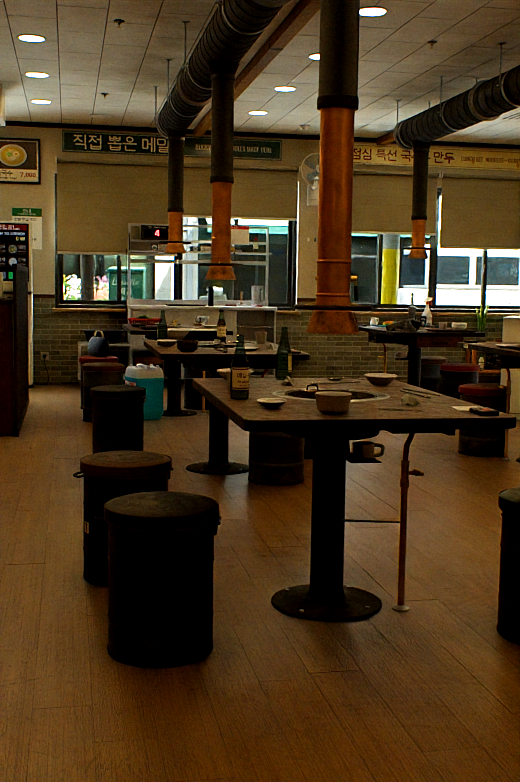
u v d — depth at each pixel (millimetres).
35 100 8900
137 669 2794
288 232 10904
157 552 2775
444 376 8287
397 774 2217
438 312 11279
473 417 2815
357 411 2906
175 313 10071
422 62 7155
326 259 3243
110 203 10364
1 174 10145
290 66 7358
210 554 2888
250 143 10607
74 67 7515
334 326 3231
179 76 6688
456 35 6374
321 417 2761
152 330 7607
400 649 2983
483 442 6405
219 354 5173
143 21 6158
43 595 3436
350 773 2218
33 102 8998
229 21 4794
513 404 8145
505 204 11216
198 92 6374
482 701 2616
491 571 3819
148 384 7812
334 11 3150
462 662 2887
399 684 2719
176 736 2385
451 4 5676
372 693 2656
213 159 5623
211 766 2239
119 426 5915
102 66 7465
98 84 8149
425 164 8424
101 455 3642
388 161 10924
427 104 8805
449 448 6721
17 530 4323
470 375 8212
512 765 2268
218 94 5569
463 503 5013
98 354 8416
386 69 7405
